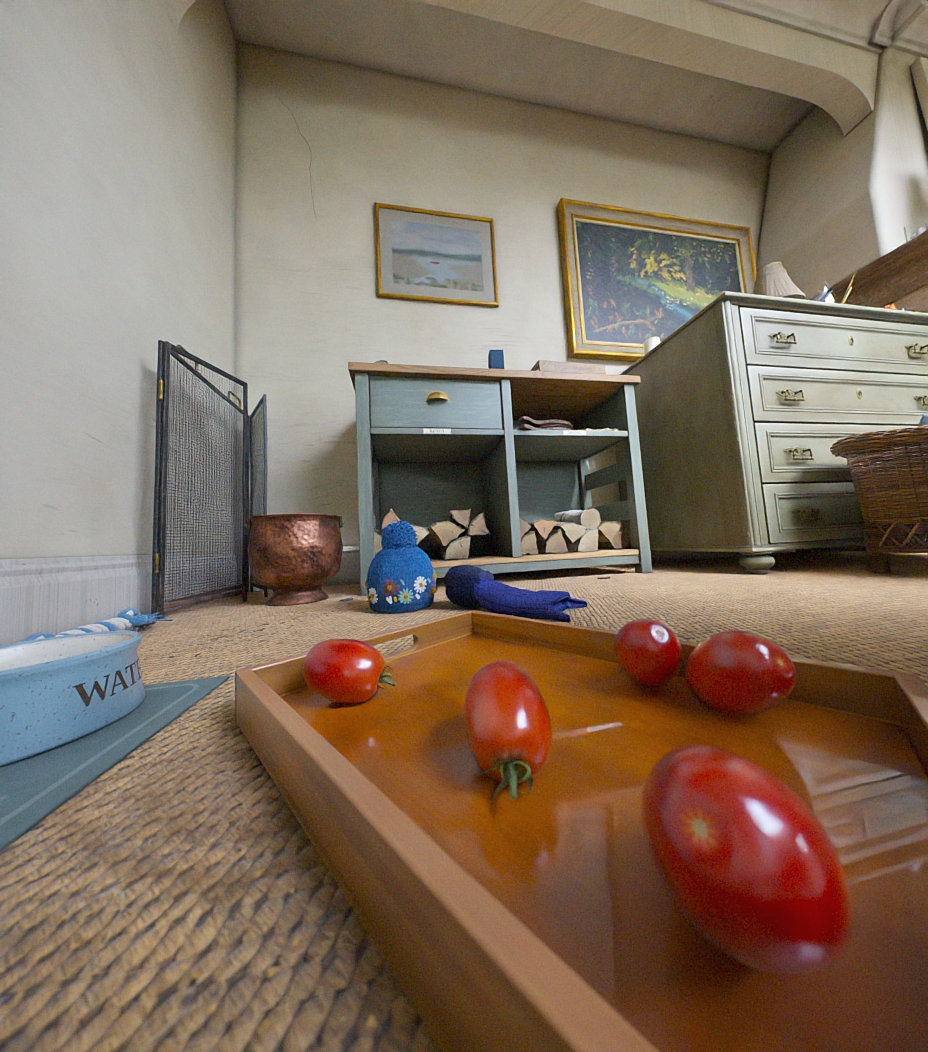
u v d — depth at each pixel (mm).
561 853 150
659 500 1463
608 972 108
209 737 283
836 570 1092
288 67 1673
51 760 255
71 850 178
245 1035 106
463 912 98
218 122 1429
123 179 904
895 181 1599
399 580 763
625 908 126
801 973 88
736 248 2082
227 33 1543
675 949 113
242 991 117
